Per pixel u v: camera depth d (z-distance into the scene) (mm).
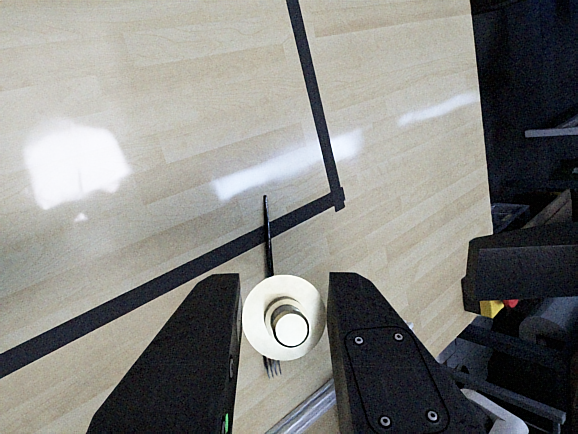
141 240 379
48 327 337
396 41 576
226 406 117
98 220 354
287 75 464
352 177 545
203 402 110
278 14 449
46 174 326
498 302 733
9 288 317
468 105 710
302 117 483
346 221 546
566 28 3000
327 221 524
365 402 110
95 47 339
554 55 2902
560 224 205
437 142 661
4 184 309
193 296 145
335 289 148
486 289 181
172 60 381
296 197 489
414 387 114
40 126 320
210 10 400
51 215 331
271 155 461
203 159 410
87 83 338
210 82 407
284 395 506
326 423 559
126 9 352
